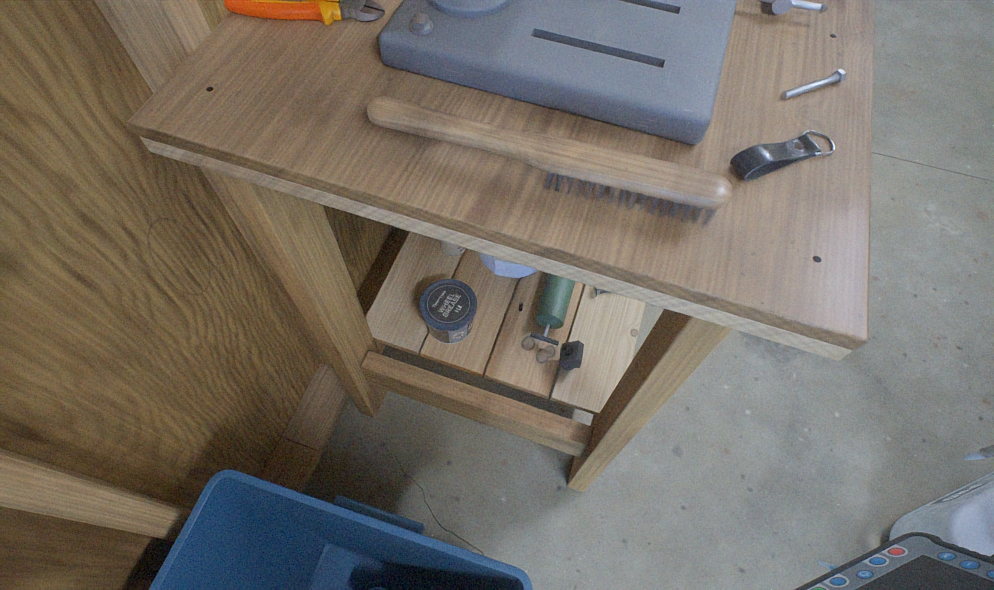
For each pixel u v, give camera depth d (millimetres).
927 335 1389
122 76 570
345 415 1254
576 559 1121
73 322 603
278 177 473
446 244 1144
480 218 438
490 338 1086
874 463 1230
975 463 1236
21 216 515
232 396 956
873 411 1289
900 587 776
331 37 541
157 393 768
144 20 515
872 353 1361
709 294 411
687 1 527
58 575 696
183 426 848
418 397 1087
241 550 786
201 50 527
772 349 1360
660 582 1104
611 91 464
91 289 612
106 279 627
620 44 493
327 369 1265
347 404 1267
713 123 496
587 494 1184
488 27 500
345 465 1200
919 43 1949
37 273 546
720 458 1227
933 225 1559
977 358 1362
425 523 1147
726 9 522
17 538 620
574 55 484
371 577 1091
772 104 510
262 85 506
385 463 1205
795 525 1163
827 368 1339
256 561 840
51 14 488
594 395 1034
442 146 474
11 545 616
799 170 471
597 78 471
